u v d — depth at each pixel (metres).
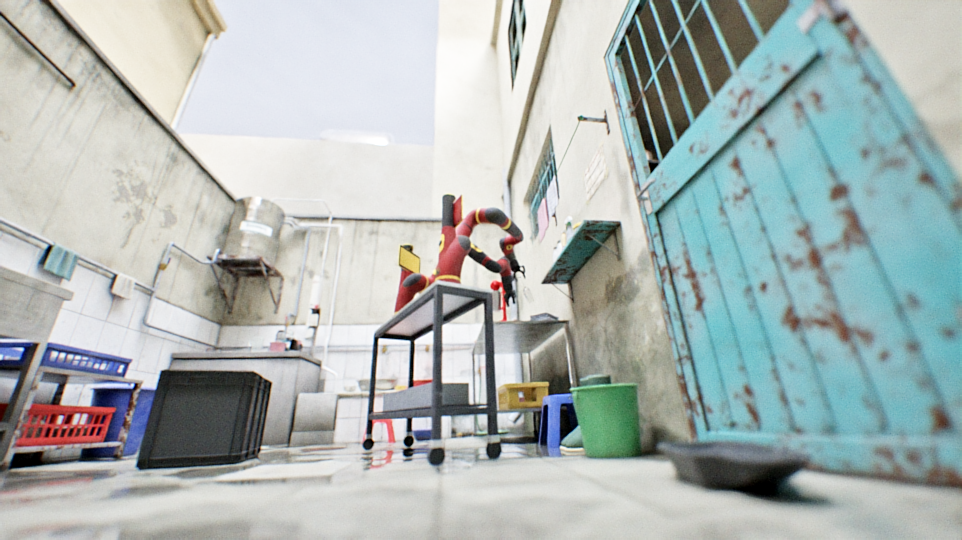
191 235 3.320
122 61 4.027
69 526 0.612
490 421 1.484
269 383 2.186
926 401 0.622
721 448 0.918
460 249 1.838
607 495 0.741
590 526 0.548
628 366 1.656
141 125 2.724
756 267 0.996
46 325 1.565
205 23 5.404
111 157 2.472
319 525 0.610
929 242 0.615
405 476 1.112
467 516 0.637
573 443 1.582
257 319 3.875
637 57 2.926
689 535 0.483
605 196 1.915
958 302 0.585
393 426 3.116
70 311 2.194
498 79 6.194
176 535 0.563
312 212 4.738
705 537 0.471
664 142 3.896
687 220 1.290
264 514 0.693
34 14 1.928
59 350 1.738
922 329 0.633
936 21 0.592
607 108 1.896
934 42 0.596
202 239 3.477
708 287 1.182
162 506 0.773
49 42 2.021
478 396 3.905
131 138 2.636
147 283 2.812
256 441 1.938
